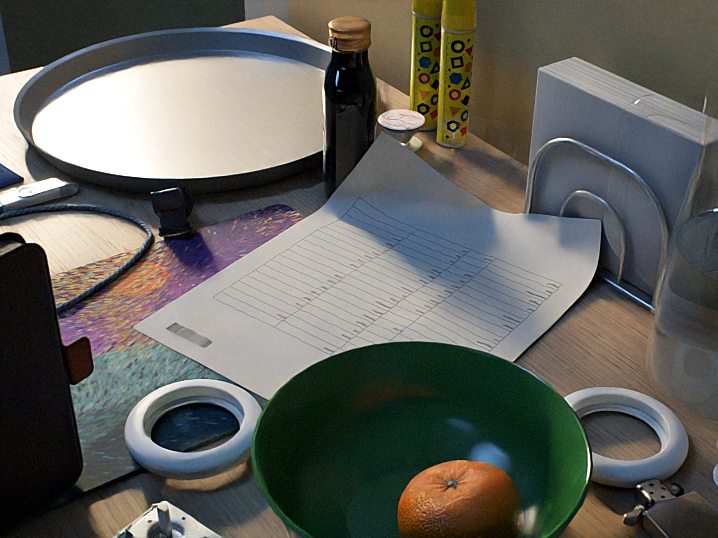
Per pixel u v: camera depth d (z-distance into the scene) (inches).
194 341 28.27
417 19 36.58
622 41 32.42
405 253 32.05
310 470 23.47
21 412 21.96
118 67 43.05
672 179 28.04
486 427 24.39
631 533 23.10
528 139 37.40
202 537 21.49
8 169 35.97
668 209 28.48
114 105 40.17
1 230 33.05
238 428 25.63
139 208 34.17
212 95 40.93
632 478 23.88
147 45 43.90
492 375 24.24
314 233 32.67
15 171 36.12
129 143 37.66
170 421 25.74
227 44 44.44
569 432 22.55
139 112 39.69
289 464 23.10
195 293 30.07
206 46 44.45
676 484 23.92
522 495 23.06
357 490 23.70
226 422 25.73
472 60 36.22
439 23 36.61
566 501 21.58
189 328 28.74
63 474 23.58
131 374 27.18
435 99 38.13
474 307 29.80
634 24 31.83
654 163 28.36
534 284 30.76
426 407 24.83
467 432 24.50
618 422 26.00
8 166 36.41
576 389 27.00
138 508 23.62
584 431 22.17
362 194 33.91
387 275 30.90
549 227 32.05
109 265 31.24
